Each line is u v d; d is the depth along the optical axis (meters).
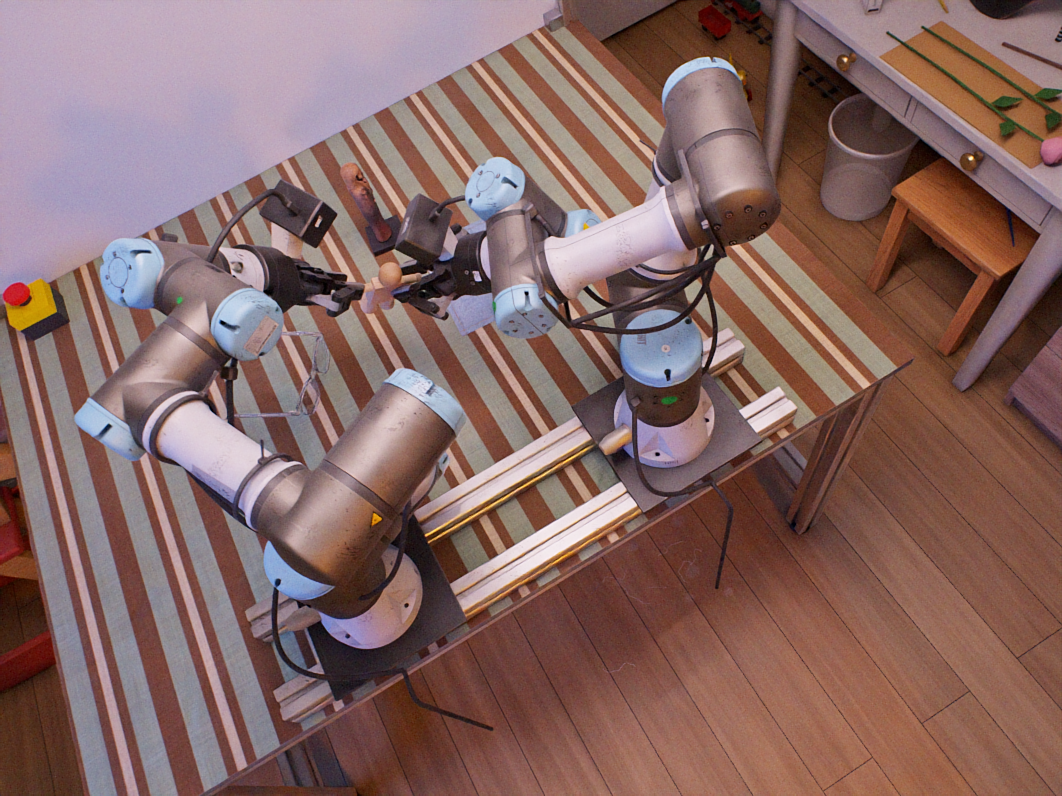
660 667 1.636
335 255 1.286
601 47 1.418
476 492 1.016
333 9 1.244
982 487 1.705
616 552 1.763
